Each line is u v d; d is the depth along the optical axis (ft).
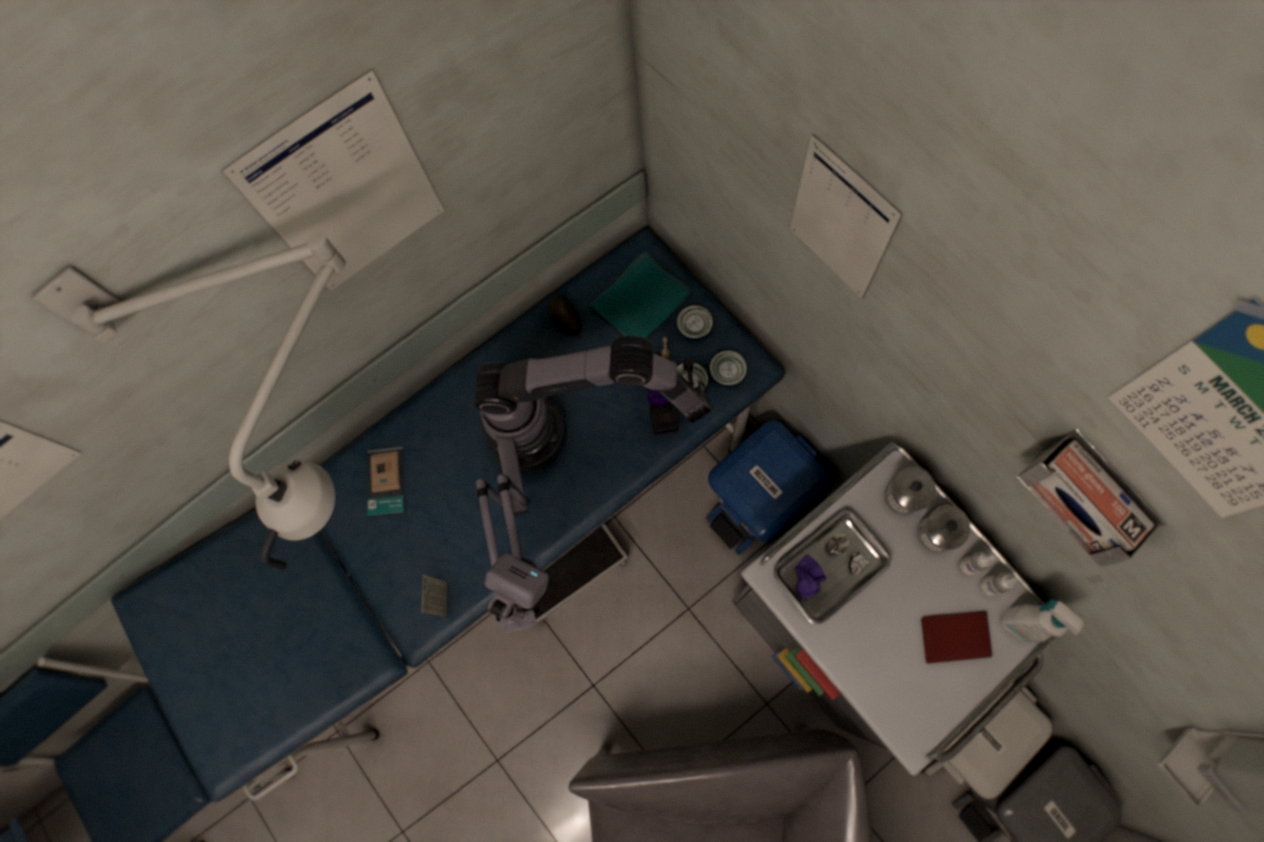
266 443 5.650
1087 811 5.784
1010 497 4.635
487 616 8.039
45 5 2.430
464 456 6.284
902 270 4.094
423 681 7.825
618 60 5.017
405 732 7.642
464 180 4.958
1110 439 3.419
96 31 2.638
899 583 5.044
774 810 5.311
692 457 8.537
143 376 4.250
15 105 2.617
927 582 5.033
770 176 4.651
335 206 4.324
